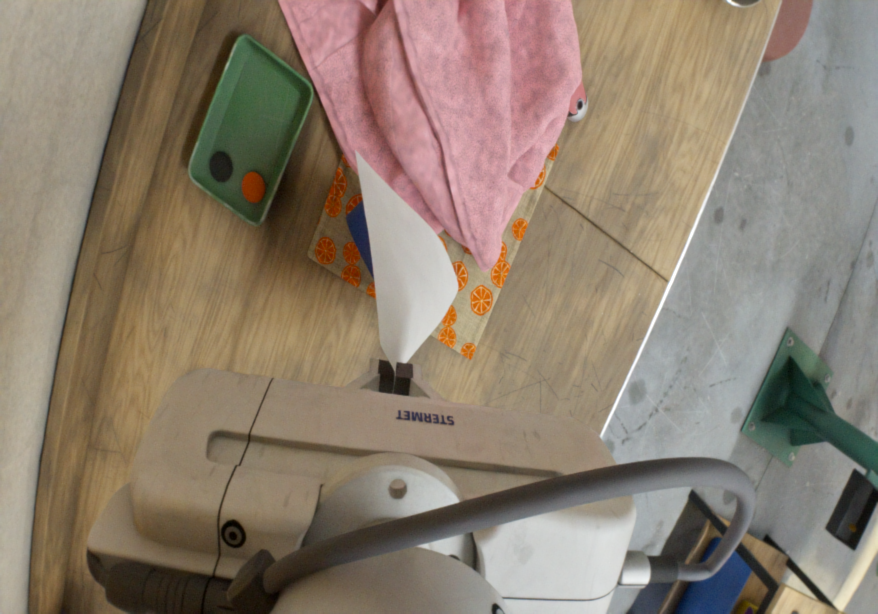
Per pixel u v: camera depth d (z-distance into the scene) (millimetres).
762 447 1732
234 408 173
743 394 1666
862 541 1987
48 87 274
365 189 302
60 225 344
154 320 470
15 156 263
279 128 448
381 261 268
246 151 448
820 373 1695
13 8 211
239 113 440
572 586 150
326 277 485
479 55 419
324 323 495
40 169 296
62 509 459
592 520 145
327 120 455
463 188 426
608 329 539
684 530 1755
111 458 493
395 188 463
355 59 442
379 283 250
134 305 464
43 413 402
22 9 220
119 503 140
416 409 196
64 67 284
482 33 413
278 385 192
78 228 374
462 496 153
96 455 490
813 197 1546
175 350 479
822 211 1563
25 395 361
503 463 177
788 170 1511
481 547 142
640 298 537
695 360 1605
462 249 497
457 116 421
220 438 161
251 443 163
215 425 163
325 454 166
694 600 1606
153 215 450
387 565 100
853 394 1763
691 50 487
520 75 439
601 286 527
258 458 157
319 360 502
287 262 477
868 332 1712
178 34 391
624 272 528
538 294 519
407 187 463
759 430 1700
